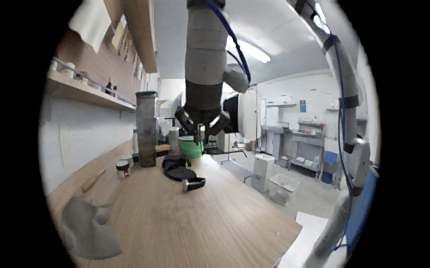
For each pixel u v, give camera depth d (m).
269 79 3.135
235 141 4.598
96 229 0.060
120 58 0.422
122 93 0.577
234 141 4.563
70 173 0.090
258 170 1.698
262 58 1.982
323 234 0.095
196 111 0.223
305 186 1.413
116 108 0.519
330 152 1.067
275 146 2.881
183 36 1.473
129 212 0.162
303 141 1.819
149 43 0.668
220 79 0.163
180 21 1.086
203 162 0.519
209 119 0.229
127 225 0.128
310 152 1.949
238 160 3.266
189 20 0.101
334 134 1.178
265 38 1.313
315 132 1.651
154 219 0.169
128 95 0.706
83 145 0.195
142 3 0.236
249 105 1.915
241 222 0.177
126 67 0.558
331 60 0.075
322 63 1.017
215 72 0.149
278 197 1.256
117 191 0.213
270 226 0.150
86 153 0.214
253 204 0.225
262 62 2.194
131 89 0.761
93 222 0.065
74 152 0.130
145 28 0.470
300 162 1.923
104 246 0.051
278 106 3.004
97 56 0.181
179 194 0.269
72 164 0.110
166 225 0.162
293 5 0.083
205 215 0.202
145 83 1.280
